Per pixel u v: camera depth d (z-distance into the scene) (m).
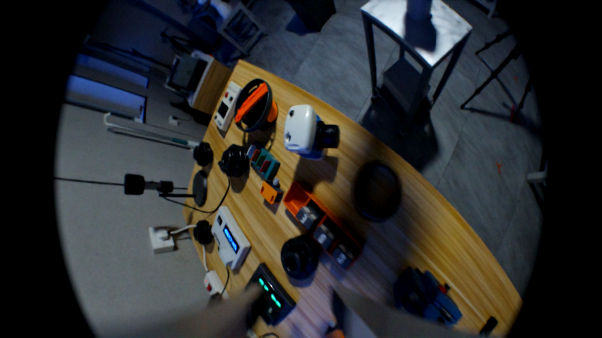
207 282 0.395
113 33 0.882
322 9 1.149
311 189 0.293
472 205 0.673
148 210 0.448
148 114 0.885
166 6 1.260
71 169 0.181
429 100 0.699
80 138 0.259
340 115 0.275
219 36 2.235
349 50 1.172
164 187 0.355
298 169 0.309
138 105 0.999
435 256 0.181
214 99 1.368
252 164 0.368
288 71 1.464
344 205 0.262
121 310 0.164
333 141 0.219
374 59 0.663
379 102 1.047
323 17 1.228
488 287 0.115
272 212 0.331
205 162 0.426
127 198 0.390
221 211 0.373
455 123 0.759
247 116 0.308
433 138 0.848
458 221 0.167
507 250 0.447
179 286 0.357
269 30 1.682
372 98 1.018
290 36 1.499
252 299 0.061
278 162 0.321
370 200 0.242
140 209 0.418
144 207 0.440
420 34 0.322
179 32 1.913
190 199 0.528
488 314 0.100
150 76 1.498
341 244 0.221
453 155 0.769
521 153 0.416
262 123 0.296
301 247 0.246
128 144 0.548
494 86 0.541
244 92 0.326
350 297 0.064
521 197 0.409
